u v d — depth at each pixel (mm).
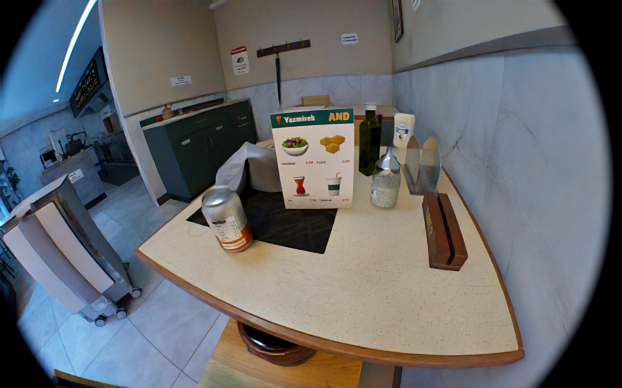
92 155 4939
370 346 169
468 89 349
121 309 771
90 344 549
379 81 2040
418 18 649
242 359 364
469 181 368
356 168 573
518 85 172
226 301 241
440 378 247
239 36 2286
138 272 1113
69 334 539
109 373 450
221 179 538
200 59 2214
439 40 474
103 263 734
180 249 340
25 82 1174
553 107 109
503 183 235
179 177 1773
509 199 215
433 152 416
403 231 323
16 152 2169
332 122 319
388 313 200
